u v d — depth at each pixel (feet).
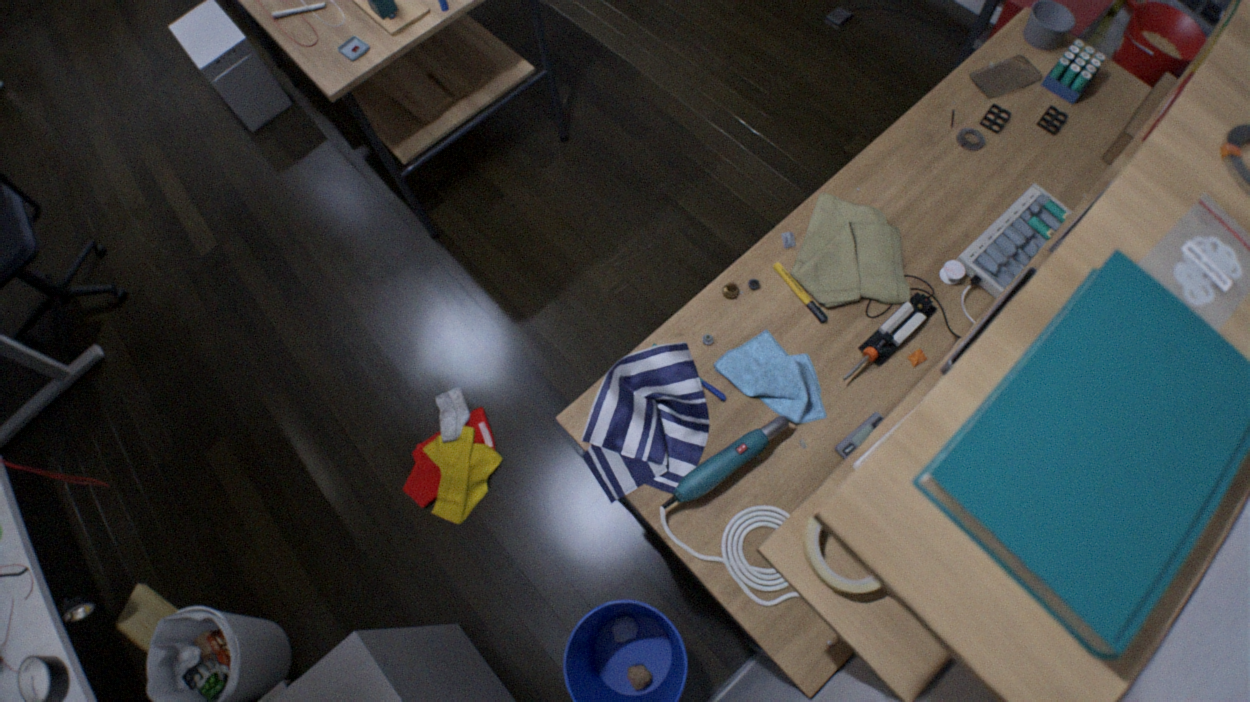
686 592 5.519
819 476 3.403
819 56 7.846
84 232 7.844
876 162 4.175
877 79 7.624
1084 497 1.199
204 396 6.697
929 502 1.328
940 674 2.045
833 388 3.589
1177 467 1.199
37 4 10.430
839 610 2.135
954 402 1.408
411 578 5.763
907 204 4.026
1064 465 1.229
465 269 7.038
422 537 5.906
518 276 6.943
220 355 6.883
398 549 5.879
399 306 6.923
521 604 5.596
